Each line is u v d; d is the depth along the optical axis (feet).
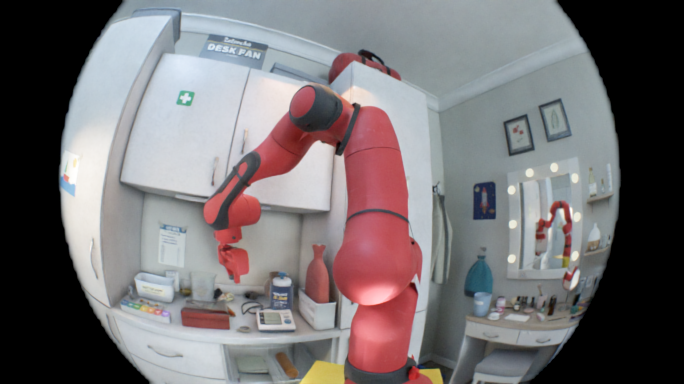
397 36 4.537
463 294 5.234
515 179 4.484
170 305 2.264
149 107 2.302
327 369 1.523
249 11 3.835
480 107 5.692
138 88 2.043
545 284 3.254
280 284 3.061
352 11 3.939
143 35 1.872
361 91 3.394
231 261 2.136
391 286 0.872
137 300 1.911
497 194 4.991
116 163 1.864
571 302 2.269
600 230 2.128
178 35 3.101
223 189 1.808
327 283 2.740
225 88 2.870
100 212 1.490
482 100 5.633
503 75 4.896
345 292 0.933
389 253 0.915
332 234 3.180
